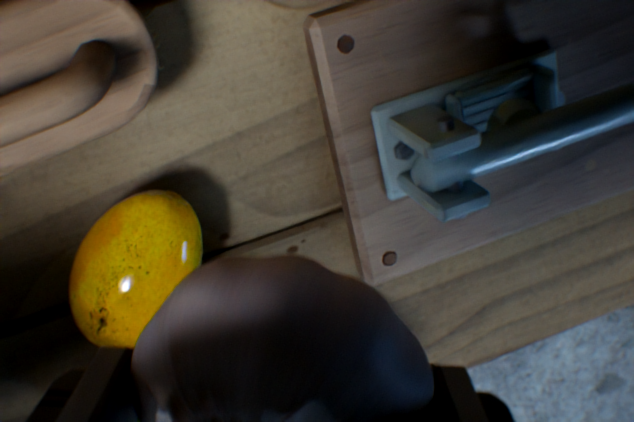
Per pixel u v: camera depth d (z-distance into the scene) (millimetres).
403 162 439
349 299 148
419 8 418
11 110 297
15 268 422
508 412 160
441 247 471
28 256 422
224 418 146
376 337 146
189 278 156
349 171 438
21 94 300
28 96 299
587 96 466
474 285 513
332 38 409
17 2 332
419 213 459
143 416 157
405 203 454
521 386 1638
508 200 474
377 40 417
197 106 422
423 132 398
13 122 298
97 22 341
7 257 419
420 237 465
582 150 477
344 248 476
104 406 145
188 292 152
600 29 453
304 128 443
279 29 421
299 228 465
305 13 422
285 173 449
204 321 146
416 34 422
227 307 146
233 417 145
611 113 414
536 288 528
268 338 141
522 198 476
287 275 148
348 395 143
